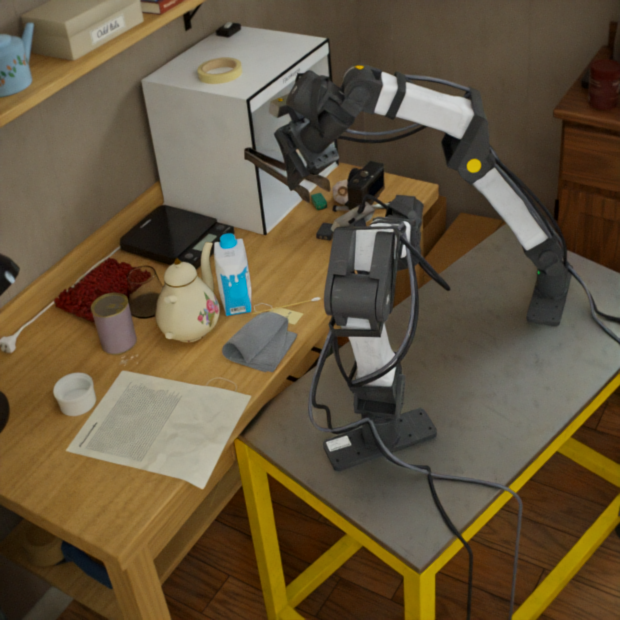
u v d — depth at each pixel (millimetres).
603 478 2473
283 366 1763
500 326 1862
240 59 2090
